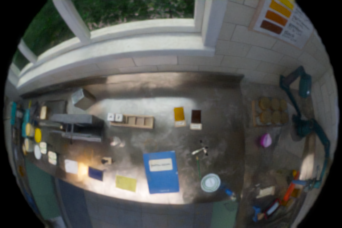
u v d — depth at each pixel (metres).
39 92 0.861
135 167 0.727
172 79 0.807
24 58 1.457
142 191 0.696
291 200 0.504
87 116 0.662
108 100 0.819
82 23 0.451
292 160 0.666
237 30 0.418
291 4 0.148
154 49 0.547
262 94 0.780
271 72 0.651
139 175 0.717
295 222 0.383
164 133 0.760
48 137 0.789
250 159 0.701
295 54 0.430
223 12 0.345
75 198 1.455
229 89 0.796
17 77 0.598
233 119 0.757
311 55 0.360
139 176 0.715
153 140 0.755
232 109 0.769
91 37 0.546
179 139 0.750
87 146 0.763
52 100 0.829
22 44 0.289
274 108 0.647
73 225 1.314
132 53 0.565
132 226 1.369
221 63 0.650
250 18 0.341
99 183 0.711
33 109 0.816
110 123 0.752
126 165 0.731
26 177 0.777
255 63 0.604
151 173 0.700
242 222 0.606
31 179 0.897
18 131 0.896
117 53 0.557
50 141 0.782
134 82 0.835
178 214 1.399
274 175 0.661
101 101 0.821
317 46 0.252
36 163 0.744
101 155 0.748
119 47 0.560
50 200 1.168
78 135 0.711
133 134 0.767
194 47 0.538
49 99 0.862
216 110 0.773
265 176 0.668
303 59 0.432
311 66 0.445
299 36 0.291
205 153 0.715
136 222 1.385
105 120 0.793
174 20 0.582
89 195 1.477
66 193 1.470
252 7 0.288
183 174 0.708
